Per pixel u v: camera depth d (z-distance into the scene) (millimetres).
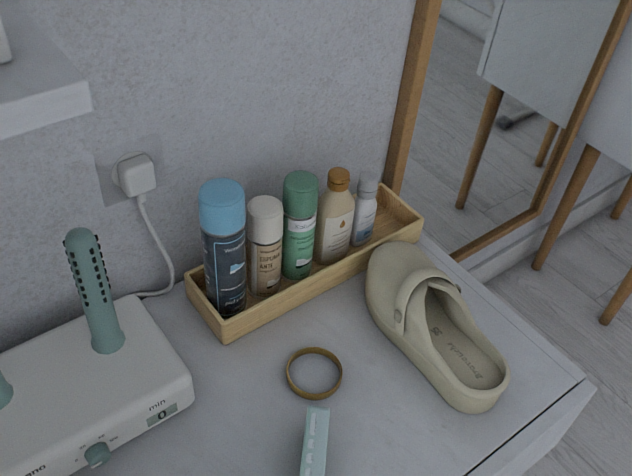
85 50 586
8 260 679
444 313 811
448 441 717
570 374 791
